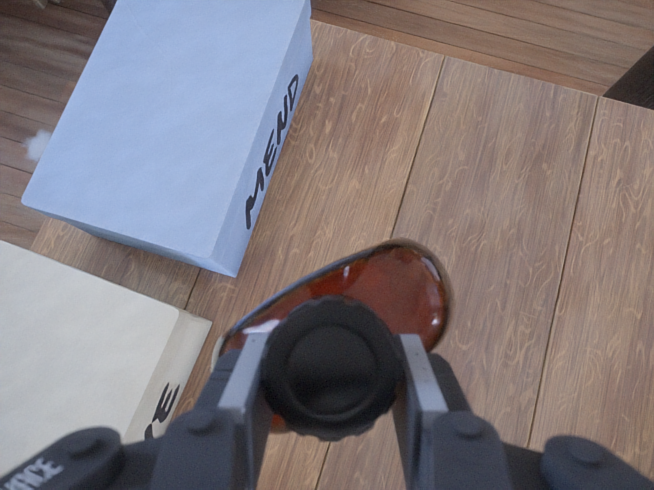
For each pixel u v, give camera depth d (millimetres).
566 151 538
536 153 538
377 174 533
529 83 560
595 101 554
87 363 372
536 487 74
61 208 404
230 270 475
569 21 1458
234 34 445
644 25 1452
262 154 468
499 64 1422
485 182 530
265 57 439
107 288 386
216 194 406
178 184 408
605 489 68
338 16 1468
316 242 514
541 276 503
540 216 519
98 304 383
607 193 526
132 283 504
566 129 545
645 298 497
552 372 479
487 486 68
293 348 97
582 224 517
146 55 440
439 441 77
